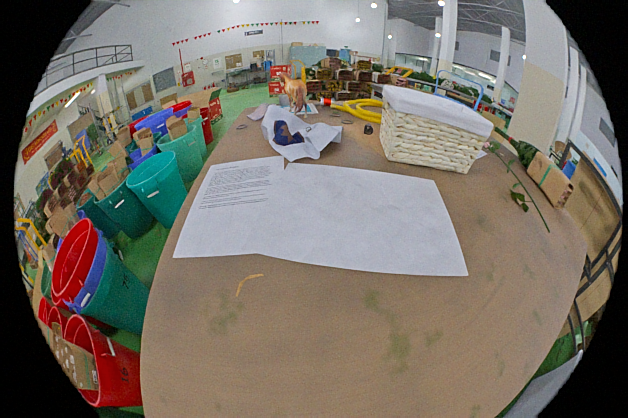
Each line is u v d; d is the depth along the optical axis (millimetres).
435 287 177
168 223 1120
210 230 238
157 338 119
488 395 59
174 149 1315
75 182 782
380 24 9878
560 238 187
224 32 5443
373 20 9559
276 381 113
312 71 1981
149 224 1168
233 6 4586
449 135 296
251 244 223
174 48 4879
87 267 289
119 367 205
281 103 707
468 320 140
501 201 289
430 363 115
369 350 135
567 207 437
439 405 76
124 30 2358
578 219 326
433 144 321
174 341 123
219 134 2519
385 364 123
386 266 200
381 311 164
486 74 7652
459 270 187
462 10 5562
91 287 285
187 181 1602
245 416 80
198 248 215
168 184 986
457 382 90
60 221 318
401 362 122
